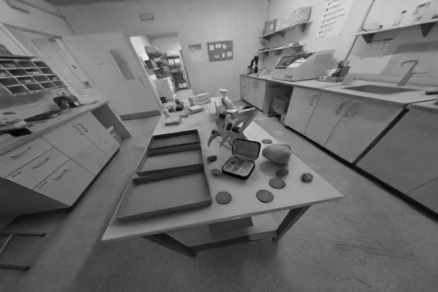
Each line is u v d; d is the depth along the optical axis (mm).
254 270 842
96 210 1327
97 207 1356
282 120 2530
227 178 492
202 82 3803
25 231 1211
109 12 2646
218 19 2945
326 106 1524
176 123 985
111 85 3055
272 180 458
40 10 2179
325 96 1505
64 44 2506
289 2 2381
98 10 2607
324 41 1977
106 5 2579
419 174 966
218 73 3701
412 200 1090
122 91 3181
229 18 2960
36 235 1119
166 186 481
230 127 493
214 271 856
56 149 1290
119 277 876
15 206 1159
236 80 3901
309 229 1006
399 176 1074
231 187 456
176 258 933
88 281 874
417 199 1009
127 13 2689
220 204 405
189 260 917
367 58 1561
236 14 2931
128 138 2688
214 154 628
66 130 1432
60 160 1299
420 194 987
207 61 3465
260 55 3547
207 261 903
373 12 1421
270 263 863
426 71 1195
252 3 2850
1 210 1170
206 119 1027
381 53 1441
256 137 724
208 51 3313
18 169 1005
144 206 419
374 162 1215
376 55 1482
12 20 1754
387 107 1038
